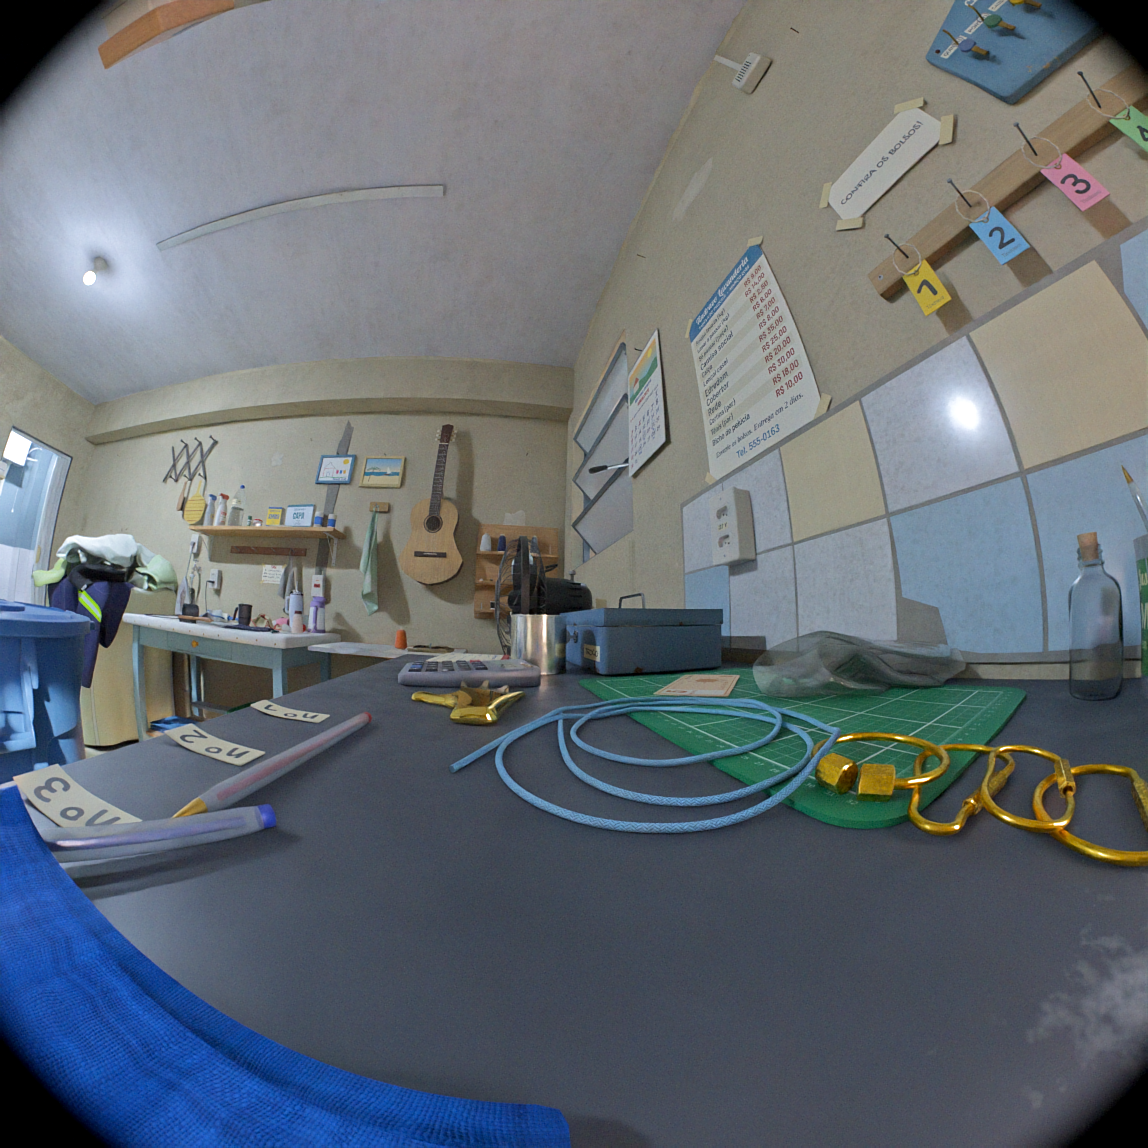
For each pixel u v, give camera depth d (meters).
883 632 0.306
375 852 0.066
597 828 0.093
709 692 0.295
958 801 0.061
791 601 0.456
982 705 0.124
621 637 0.447
